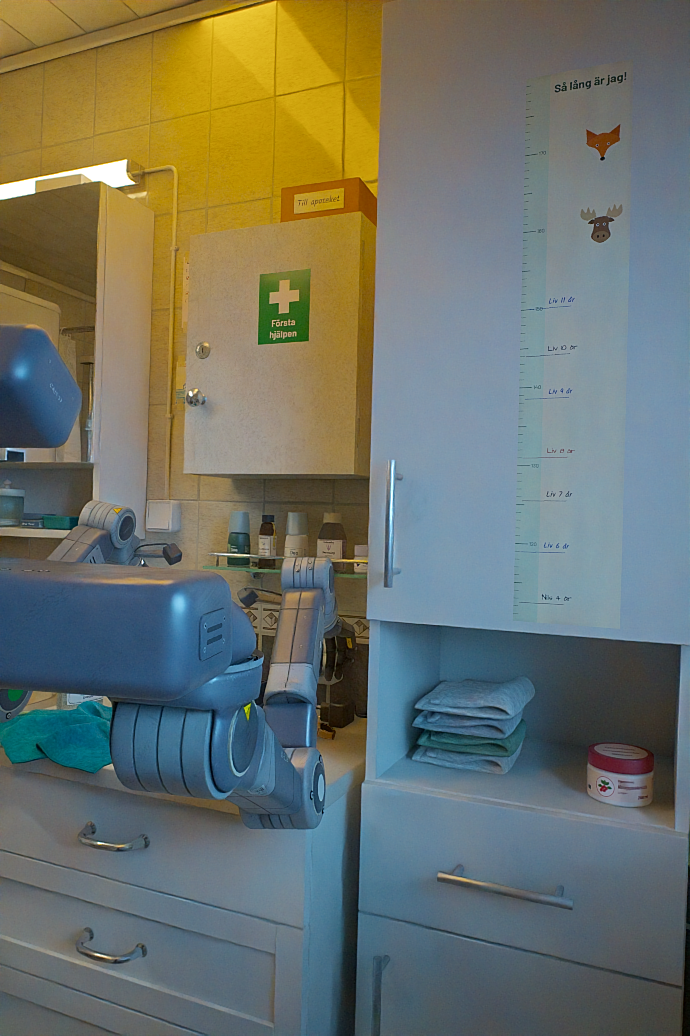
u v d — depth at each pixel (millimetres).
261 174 1543
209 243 1400
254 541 1540
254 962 1029
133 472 1600
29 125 1789
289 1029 998
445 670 1366
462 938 1010
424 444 1038
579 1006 951
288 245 1337
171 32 1634
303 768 869
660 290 924
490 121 1007
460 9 1025
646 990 921
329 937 1070
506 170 998
